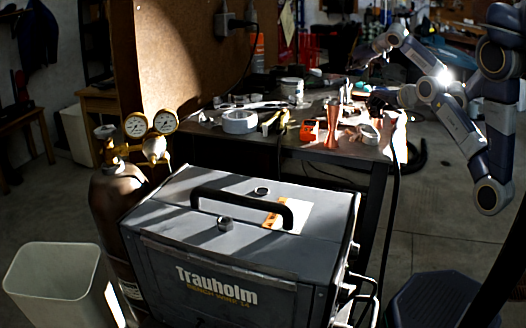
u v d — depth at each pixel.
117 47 0.961
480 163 0.606
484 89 0.549
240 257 0.546
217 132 1.038
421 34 3.524
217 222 0.609
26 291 0.943
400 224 1.892
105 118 3.498
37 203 2.124
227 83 1.553
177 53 1.141
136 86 0.995
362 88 1.504
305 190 0.732
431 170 2.478
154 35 1.001
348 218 0.636
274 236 0.595
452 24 5.646
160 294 0.683
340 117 1.088
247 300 0.570
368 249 1.025
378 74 3.690
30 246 1.025
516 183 2.183
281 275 0.506
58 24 2.841
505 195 0.545
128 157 1.144
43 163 2.741
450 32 5.369
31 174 2.540
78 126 2.459
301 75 1.625
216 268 0.558
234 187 0.751
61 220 1.956
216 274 0.569
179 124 1.113
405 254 1.647
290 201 0.695
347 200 0.690
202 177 0.794
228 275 0.555
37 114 2.478
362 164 0.920
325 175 2.476
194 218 0.647
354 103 1.263
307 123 1.023
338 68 4.114
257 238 0.591
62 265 1.084
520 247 0.663
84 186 2.370
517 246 0.672
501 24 0.453
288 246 0.568
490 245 1.591
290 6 2.277
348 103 1.224
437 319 0.965
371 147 0.917
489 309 0.768
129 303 0.875
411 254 1.641
